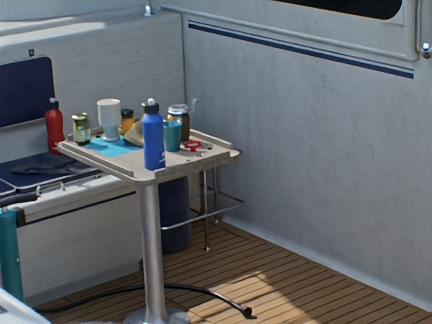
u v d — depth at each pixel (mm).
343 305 4129
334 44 4164
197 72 4963
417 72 3874
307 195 4529
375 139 4125
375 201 4204
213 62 4846
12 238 3826
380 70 4019
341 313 4066
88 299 4232
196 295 4259
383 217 4188
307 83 4367
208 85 4917
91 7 5004
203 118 5008
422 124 3912
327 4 4128
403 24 3822
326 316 4047
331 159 4355
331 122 4304
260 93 4626
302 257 4586
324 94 4300
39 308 4049
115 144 3886
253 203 4846
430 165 3927
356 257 4369
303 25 4275
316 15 4193
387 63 3983
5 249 3830
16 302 2105
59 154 4495
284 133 4557
